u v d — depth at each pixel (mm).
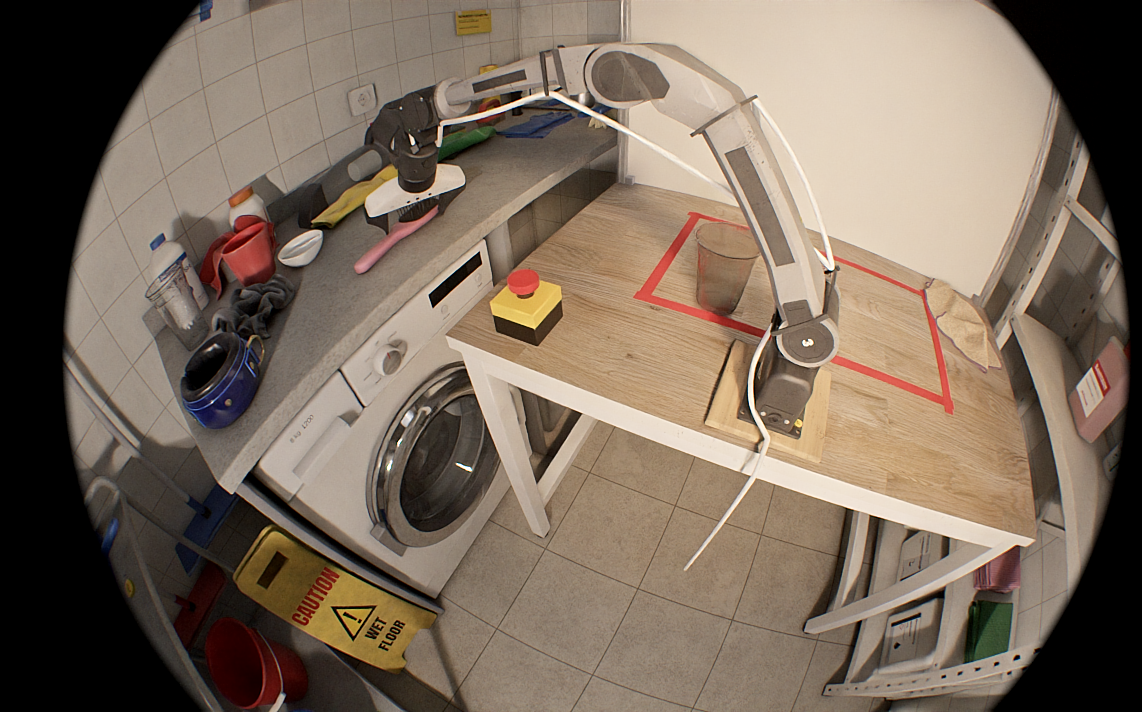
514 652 896
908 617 652
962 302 569
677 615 976
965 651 366
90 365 301
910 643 579
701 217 786
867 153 599
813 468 398
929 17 319
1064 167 439
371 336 574
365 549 661
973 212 525
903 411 443
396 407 685
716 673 836
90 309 285
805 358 357
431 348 723
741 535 1140
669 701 786
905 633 624
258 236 502
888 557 891
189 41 268
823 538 1099
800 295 321
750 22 529
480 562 1090
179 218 475
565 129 1045
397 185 511
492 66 1098
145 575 231
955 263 620
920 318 580
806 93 584
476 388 637
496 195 714
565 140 960
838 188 684
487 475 998
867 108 536
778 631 904
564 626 960
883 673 617
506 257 793
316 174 811
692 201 840
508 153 898
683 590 1029
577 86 285
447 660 858
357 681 646
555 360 515
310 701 556
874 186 636
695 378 492
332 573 665
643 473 1311
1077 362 443
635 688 822
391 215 688
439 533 839
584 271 648
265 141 619
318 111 720
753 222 315
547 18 1155
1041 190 597
